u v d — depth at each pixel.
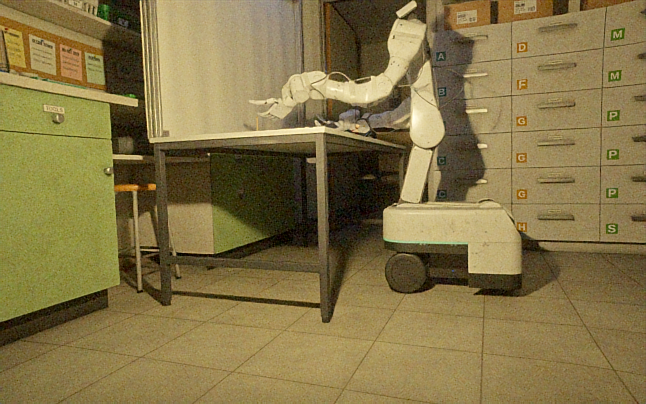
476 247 1.833
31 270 1.499
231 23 2.401
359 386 1.120
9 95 1.440
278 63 2.916
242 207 2.767
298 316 1.675
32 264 1.502
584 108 2.655
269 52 2.801
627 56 2.566
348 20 6.173
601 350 1.302
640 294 1.854
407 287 1.940
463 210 1.849
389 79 1.823
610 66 2.596
